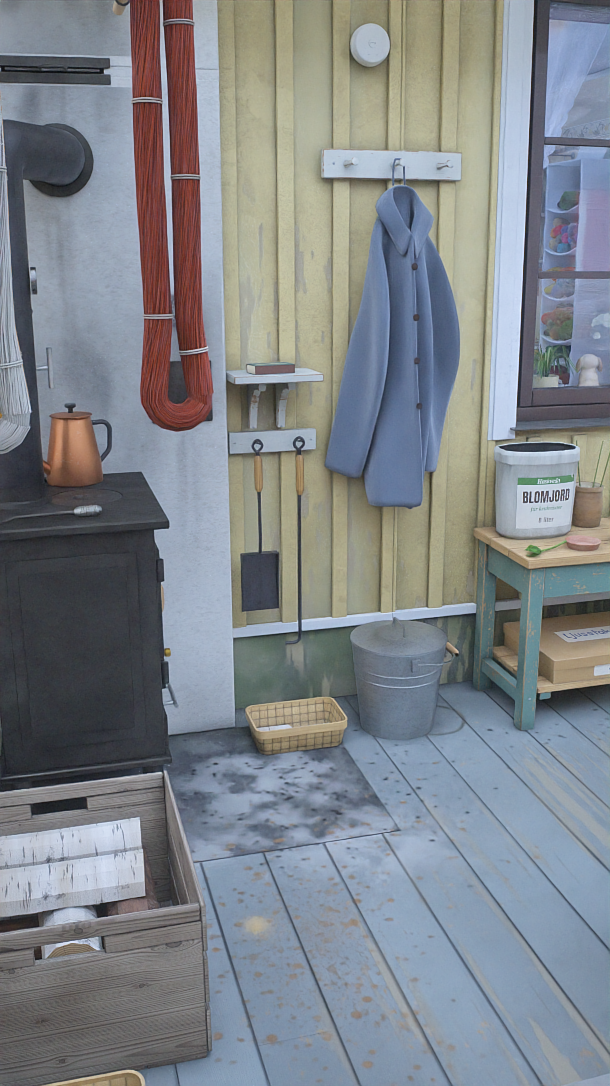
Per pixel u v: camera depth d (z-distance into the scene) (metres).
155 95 1.207
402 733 2.778
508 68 2.660
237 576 2.855
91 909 1.739
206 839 2.305
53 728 2.158
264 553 2.775
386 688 2.730
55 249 2.395
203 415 1.337
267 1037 1.704
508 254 2.803
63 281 2.419
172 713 2.802
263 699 2.998
